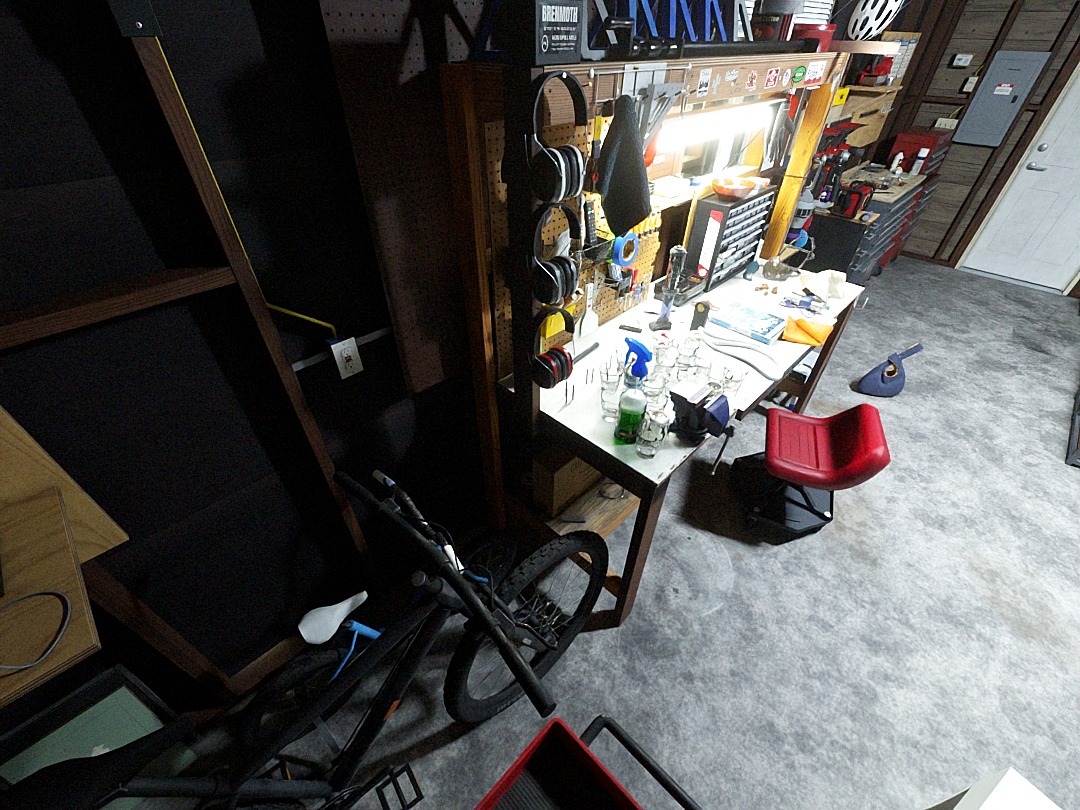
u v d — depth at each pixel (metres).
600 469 1.455
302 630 1.312
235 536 1.430
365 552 1.770
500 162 1.224
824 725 1.611
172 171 0.929
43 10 0.726
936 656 1.790
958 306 4.103
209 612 1.492
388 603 1.955
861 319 3.906
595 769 0.807
